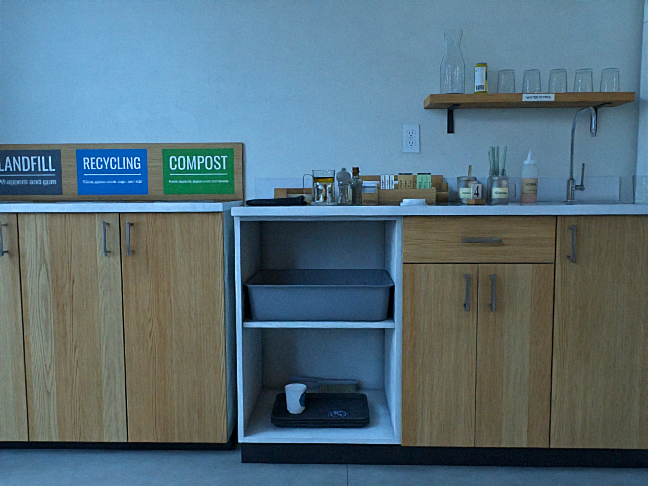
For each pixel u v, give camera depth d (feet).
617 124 7.835
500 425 6.481
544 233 6.269
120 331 6.866
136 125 8.052
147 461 6.926
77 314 6.864
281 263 8.126
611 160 7.881
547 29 7.752
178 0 7.877
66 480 6.491
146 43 7.944
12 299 6.874
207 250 6.742
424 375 6.458
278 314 6.621
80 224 6.763
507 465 6.758
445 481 6.420
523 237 6.281
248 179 8.069
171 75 7.973
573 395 6.422
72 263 6.809
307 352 8.232
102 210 6.690
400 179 7.085
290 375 8.271
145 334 6.859
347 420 6.868
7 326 6.906
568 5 7.715
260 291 6.572
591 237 6.256
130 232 6.752
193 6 7.878
